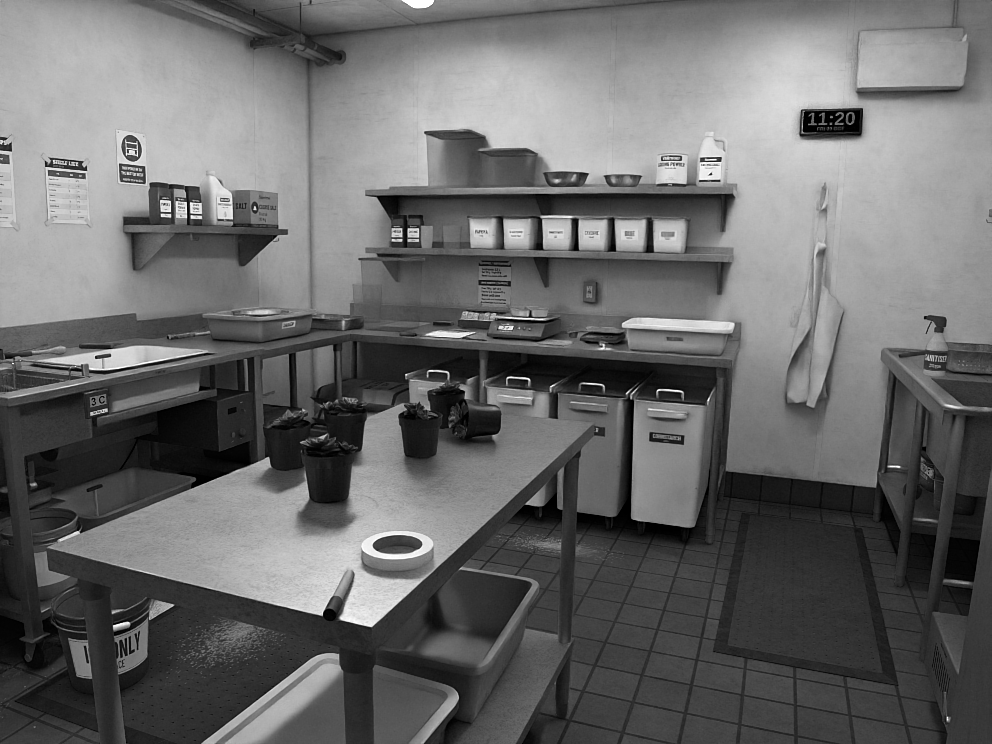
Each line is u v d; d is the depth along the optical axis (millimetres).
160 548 1155
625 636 2647
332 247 4856
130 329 3475
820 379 3800
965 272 3587
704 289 4057
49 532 2349
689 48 3895
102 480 3143
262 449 3326
